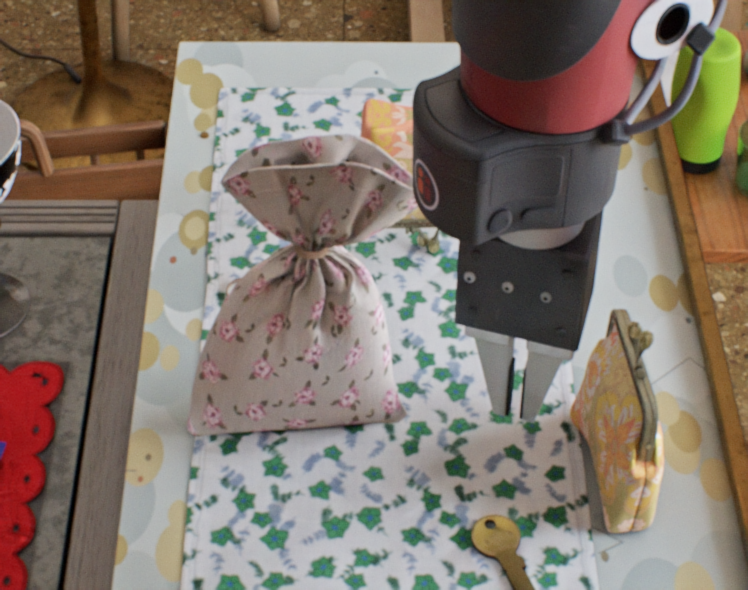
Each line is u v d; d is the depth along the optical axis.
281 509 0.917
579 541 0.904
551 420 0.968
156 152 2.277
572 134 0.748
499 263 0.819
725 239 1.683
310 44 1.241
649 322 1.030
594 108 0.741
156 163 1.735
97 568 1.004
